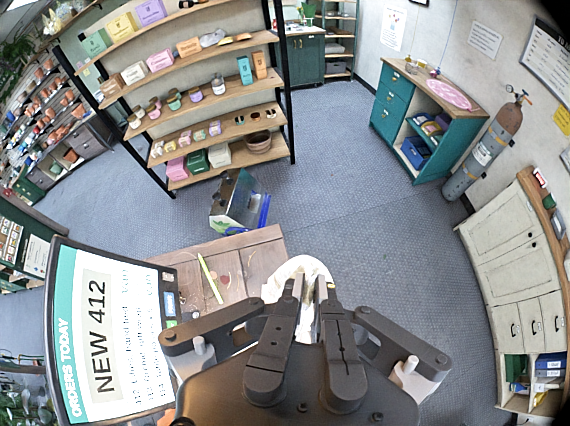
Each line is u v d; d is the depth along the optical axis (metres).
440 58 1.022
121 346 0.223
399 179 1.659
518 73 0.366
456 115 0.826
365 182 1.693
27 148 1.840
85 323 0.188
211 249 0.603
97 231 1.906
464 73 0.867
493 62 0.530
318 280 0.131
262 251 0.579
